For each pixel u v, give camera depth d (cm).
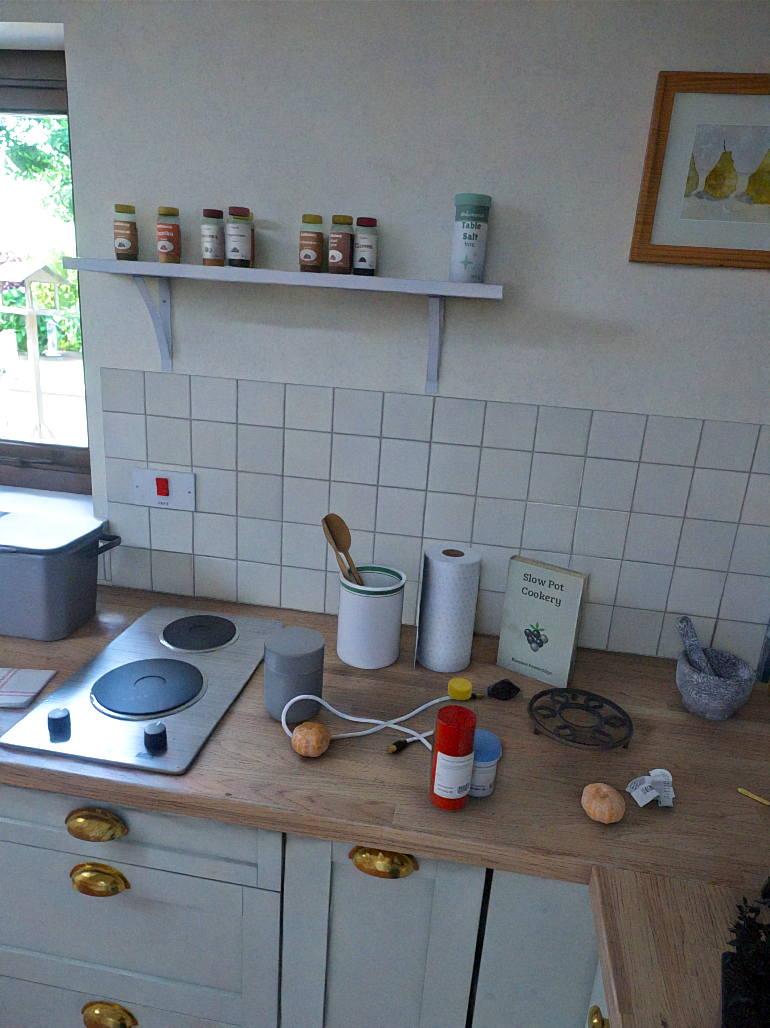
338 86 125.2
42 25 131.4
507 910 99.6
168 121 131.5
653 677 137.3
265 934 107.7
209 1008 114.3
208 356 143.2
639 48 116.5
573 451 136.2
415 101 124.0
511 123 122.6
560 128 121.6
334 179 129.8
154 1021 117.2
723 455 132.1
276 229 133.9
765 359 126.9
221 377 143.9
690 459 133.2
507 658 136.2
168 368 144.6
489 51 120.0
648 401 132.2
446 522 144.4
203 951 111.9
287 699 112.0
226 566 155.4
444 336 134.7
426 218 129.2
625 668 140.1
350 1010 110.6
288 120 128.1
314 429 143.2
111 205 137.6
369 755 107.8
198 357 143.6
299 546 151.2
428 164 126.5
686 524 136.8
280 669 110.6
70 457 173.6
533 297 130.1
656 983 74.0
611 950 77.5
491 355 134.3
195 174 133.4
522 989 103.3
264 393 142.7
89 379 148.7
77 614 139.2
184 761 102.3
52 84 147.6
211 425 146.5
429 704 121.8
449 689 93.5
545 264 128.2
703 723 122.7
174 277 135.7
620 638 145.6
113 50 129.4
